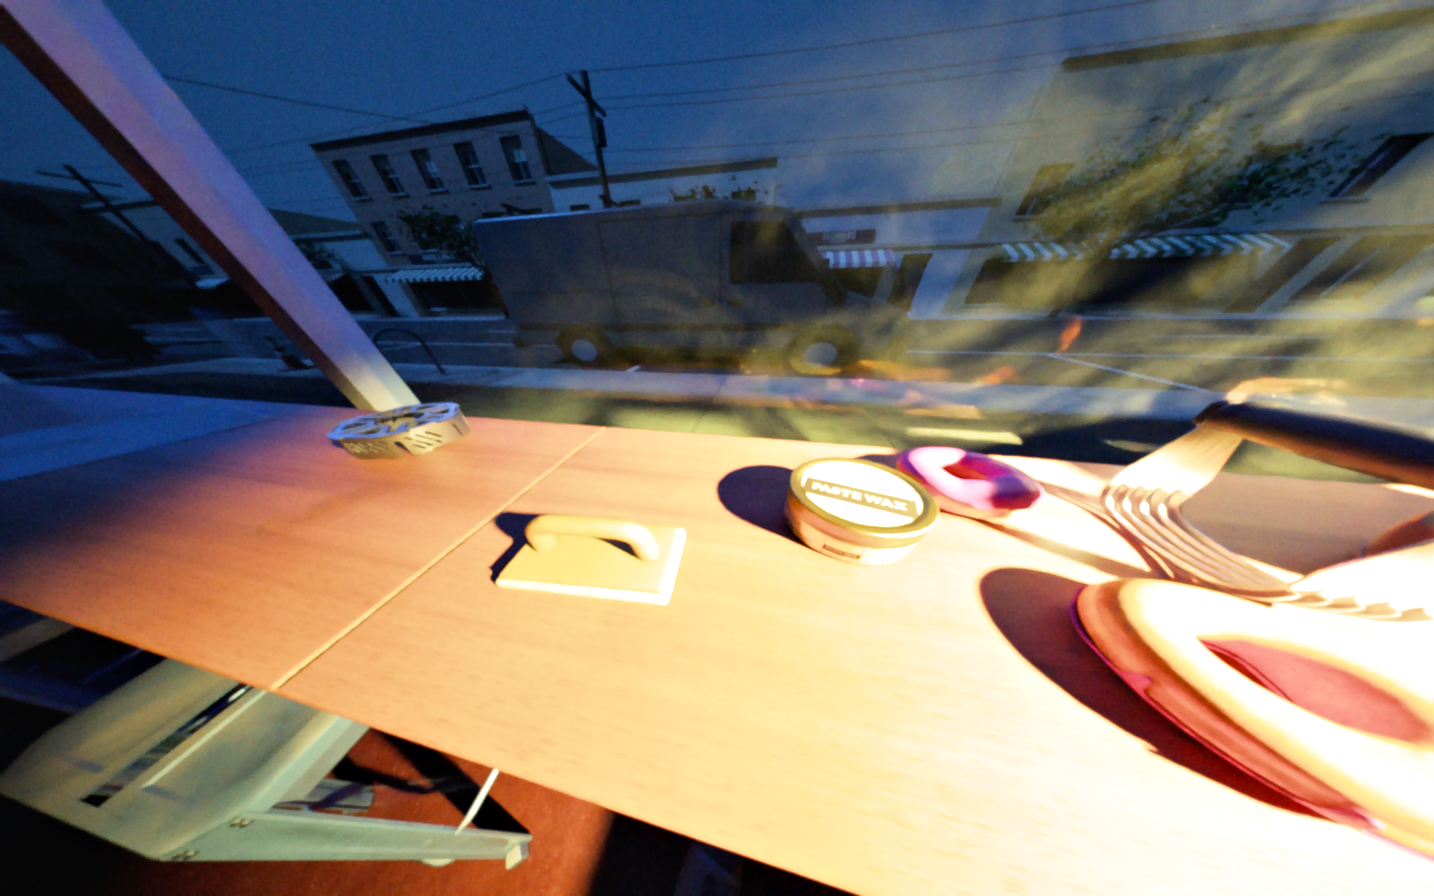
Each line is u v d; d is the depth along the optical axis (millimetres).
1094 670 144
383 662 153
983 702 134
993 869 95
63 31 286
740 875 542
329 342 484
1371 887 91
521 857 568
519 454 353
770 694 138
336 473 321
